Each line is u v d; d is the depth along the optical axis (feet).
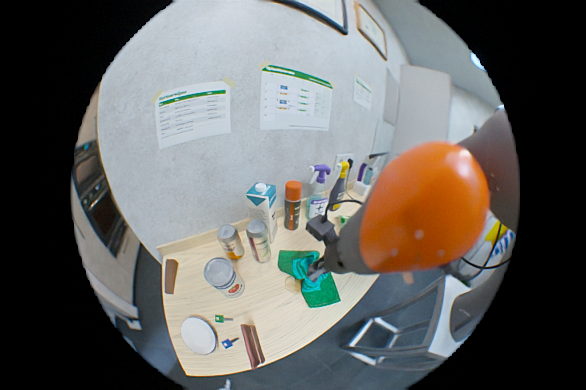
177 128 0.665
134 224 0.589
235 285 0.757
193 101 0.643
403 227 0.238
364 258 0.392
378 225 0.321
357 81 1.440
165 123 0.572
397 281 3.032
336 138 1.789
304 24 0.605
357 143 2.180
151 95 0.354
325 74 1.147
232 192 1.261
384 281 3.172
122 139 0.299
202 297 0.712
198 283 0.818
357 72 1.344
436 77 1.100
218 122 0.868
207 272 0.688
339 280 1.036
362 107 1.803
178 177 0.843
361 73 1.401
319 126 1.505
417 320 1.388
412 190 0.217
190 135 0.768
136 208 0.590
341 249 0.525
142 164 0.547
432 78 1.250
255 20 0.406
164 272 0.740
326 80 1.202
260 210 1.148
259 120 1.077
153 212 0.750
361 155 2.464
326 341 1.749
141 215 0.648
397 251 0.261
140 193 0.600
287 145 1.390
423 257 0.195
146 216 0.696
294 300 0.867
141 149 0.495
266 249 1.090
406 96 2.397
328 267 0.667
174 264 0.831
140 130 0.423
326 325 0.655
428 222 0.178
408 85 2.126
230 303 0.752
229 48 0.527
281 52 0.773
